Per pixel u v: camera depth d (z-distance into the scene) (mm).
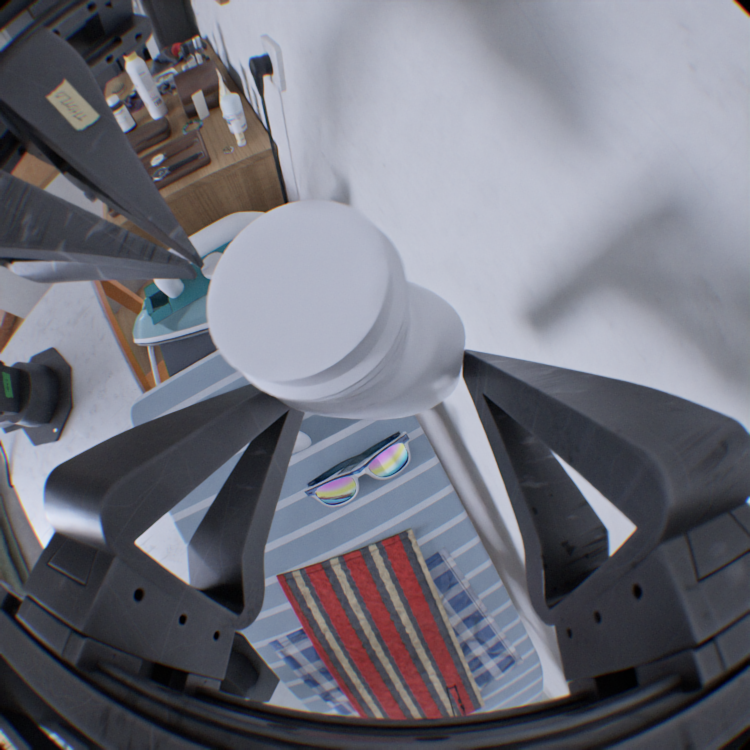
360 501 380
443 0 82
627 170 77
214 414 57
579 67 64
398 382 51
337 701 318
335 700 318
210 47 644
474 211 177
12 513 599
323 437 390
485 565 377
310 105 298
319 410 54
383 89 174
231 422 60
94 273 55
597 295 124
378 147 232
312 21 174
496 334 227
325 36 178
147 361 1225
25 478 396
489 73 100
